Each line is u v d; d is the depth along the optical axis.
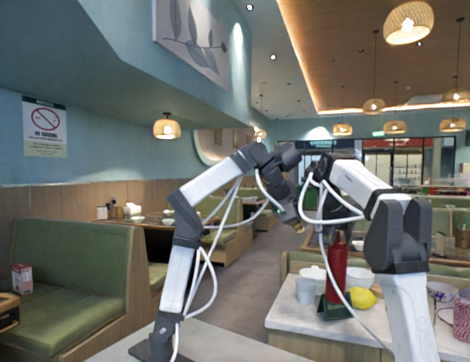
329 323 0.863
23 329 1.555
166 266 2.607
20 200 2.411
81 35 1.602
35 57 1.818
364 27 4.210
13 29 1.651
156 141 4.387
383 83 6.856
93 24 1.525
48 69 1.894
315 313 0.926
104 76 2.012
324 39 4.607
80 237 2.093
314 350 0.852
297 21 4.063
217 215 4.386
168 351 0.729
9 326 1.161
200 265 3.940
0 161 2.276
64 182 2.825
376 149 10.314
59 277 2.144
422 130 9.773
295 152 0.754
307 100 8.310
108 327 1.745
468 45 4.794
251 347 0.805
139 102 2.779
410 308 0.455
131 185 3.850
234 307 2.711
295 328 0.854
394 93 7.716
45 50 1.750
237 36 3.623
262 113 10.214
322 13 3.846
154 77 2.041
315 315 0.912
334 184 0.647
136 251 1.980
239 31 3.690
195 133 5.426
